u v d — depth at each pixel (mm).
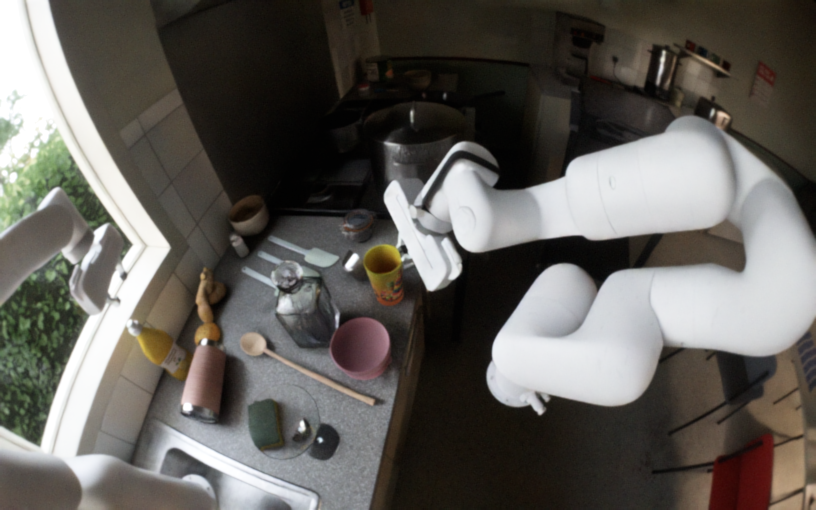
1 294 162
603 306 271
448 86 1548
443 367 1570
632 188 201
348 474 519
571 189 254
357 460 535
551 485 1141
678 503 883
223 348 655
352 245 863
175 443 552
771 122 1107
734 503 498
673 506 885
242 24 715
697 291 200
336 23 1299
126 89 432
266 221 902
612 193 218
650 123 987
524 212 376
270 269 842
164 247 692
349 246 862
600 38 1238
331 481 512
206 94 687
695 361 1326
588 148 1519
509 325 353
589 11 1369
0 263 157
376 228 893
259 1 738
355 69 1668
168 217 663
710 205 149
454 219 387
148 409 605
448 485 1218
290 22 950
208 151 761
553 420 1329
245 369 666
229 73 748
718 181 136
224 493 627
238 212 921
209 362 602
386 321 713
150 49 448
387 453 833
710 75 1241
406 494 1210
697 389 1223
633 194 202
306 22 1053
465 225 367
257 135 969
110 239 471
